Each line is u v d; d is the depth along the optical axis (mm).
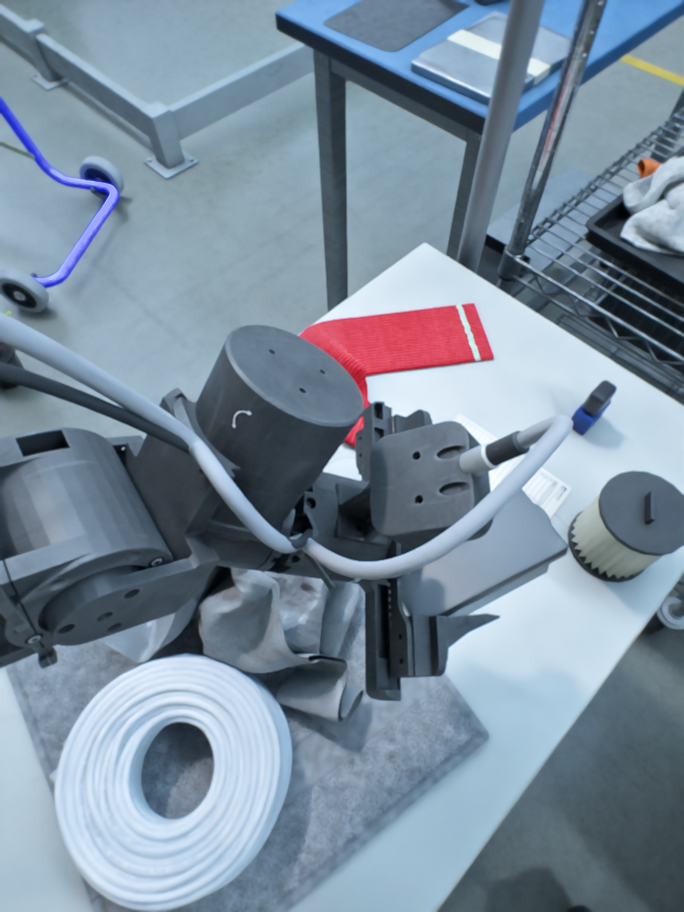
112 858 380
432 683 486
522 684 488
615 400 637
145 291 1760
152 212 1952
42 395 1563
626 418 625
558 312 1692
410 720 472
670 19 872
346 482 286
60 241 1883
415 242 1856
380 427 337
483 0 858
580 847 1031
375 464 244
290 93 2321
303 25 846
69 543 180
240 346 209
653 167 833
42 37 2222
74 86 2372
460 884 1006
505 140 632
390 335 685
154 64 2453
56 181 1917
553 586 531
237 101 2107
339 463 601
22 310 1727
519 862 1021
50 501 188
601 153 2085
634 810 1058
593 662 497
